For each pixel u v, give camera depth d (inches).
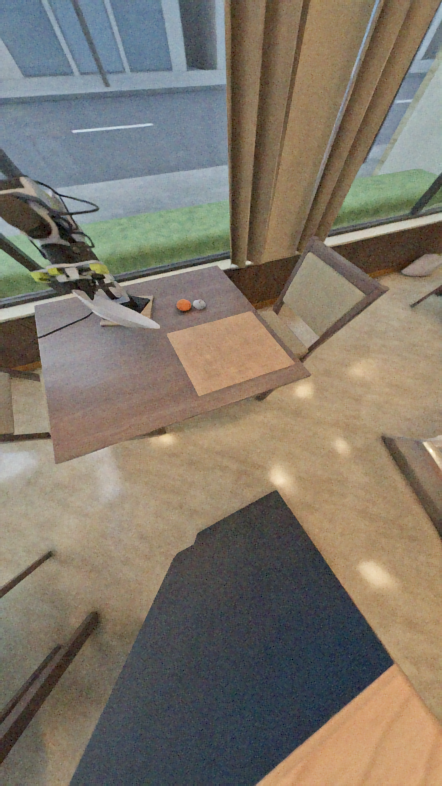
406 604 35.33
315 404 53.02
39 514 41.35
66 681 31.16
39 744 28.50
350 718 11.19
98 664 31.98
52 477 44.59
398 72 24.28
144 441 48.35
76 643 29.98
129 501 42.50
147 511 41.67
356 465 46.01
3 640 33.15
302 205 39.19
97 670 31.69
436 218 58.43
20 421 50.55
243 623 17.81
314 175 34.67
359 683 11.40
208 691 14.15
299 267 34.36
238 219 35.49
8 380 32.46
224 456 46.81
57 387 24.83
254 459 46.53
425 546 39.14
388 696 11.56
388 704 11.42
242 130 24.75
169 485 43.94
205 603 21.87
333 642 13.71
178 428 49.87
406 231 57.97
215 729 12.17
